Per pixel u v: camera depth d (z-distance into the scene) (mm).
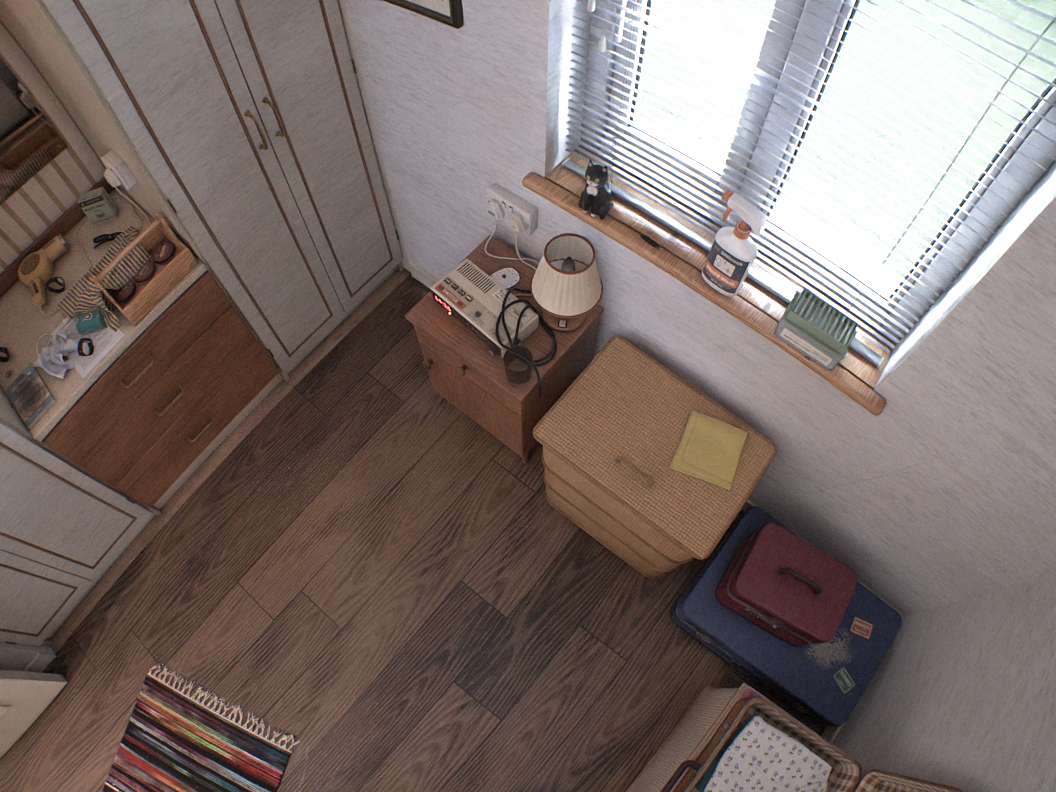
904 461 1331
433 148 1695
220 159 1440
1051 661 1003
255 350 2025
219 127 1374
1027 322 842
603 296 1713
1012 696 1048
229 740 1776
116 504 1826
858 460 1458
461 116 1496
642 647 1922
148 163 1265
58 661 1852
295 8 1314
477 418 2028
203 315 1727
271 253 1815
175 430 1901
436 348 1767
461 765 1773
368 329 2402
